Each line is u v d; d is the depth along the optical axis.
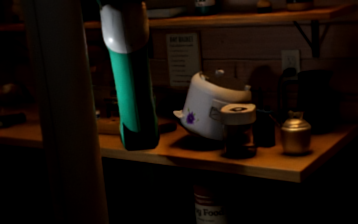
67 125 1.204
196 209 1.917
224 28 2.172
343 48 1.937
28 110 2.664
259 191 2.244
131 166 1.924
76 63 1.191
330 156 1.734
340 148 1.802
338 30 1.932
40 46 1.169
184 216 2.018
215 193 1.862
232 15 1.929
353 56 1.925
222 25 2.171
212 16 1.972
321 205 1.728
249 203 2.220
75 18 1.181
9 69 2.881
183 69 2.307
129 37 1.358
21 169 2.253
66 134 1.208
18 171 2.267
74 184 1.234
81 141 1.221
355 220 1.999
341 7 1.794
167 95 2.375
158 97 2.404
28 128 2.318
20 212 2.329
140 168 1.903
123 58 1.396
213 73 1.888
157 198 1.897
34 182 2.240
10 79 2.890
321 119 1.859
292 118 1.679
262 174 1.622
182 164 1.775
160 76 2.395
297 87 2.062
